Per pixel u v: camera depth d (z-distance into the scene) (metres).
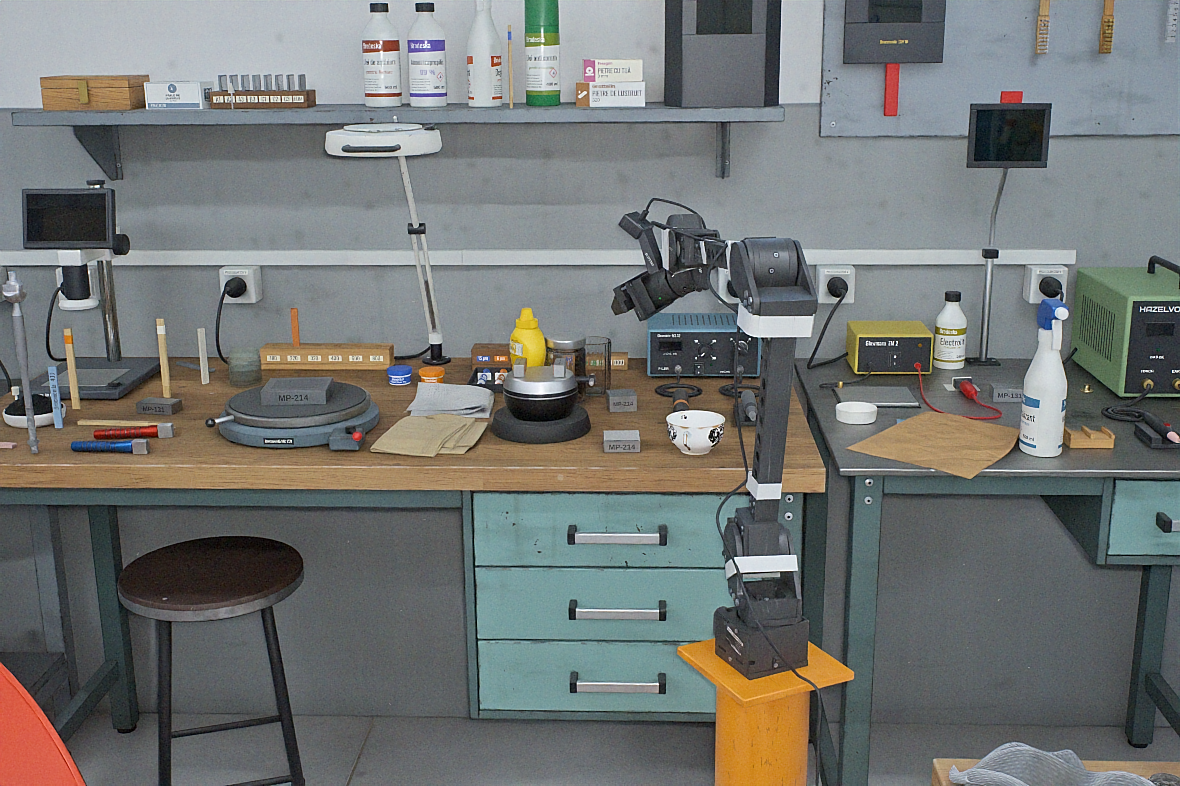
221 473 2.120
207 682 3.041
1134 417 2.309
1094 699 2.957
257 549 2.547
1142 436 2.196
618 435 2.184
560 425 2.216
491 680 2.228
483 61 2.495
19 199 2.765
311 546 2.941
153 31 2.664
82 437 2.268
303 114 2.476
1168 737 2.931
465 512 2.151
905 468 2.073
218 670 3.031
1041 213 2.683
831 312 2.578
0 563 2.985
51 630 2.923
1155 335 2.386
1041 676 2.948
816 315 2.757
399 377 2.575
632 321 2.777
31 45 2.681
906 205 2.690
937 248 2.710
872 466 2.084
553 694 2.230
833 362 2.725
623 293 2.215
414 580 2.952
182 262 2.767
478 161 2.704
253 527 2.935
